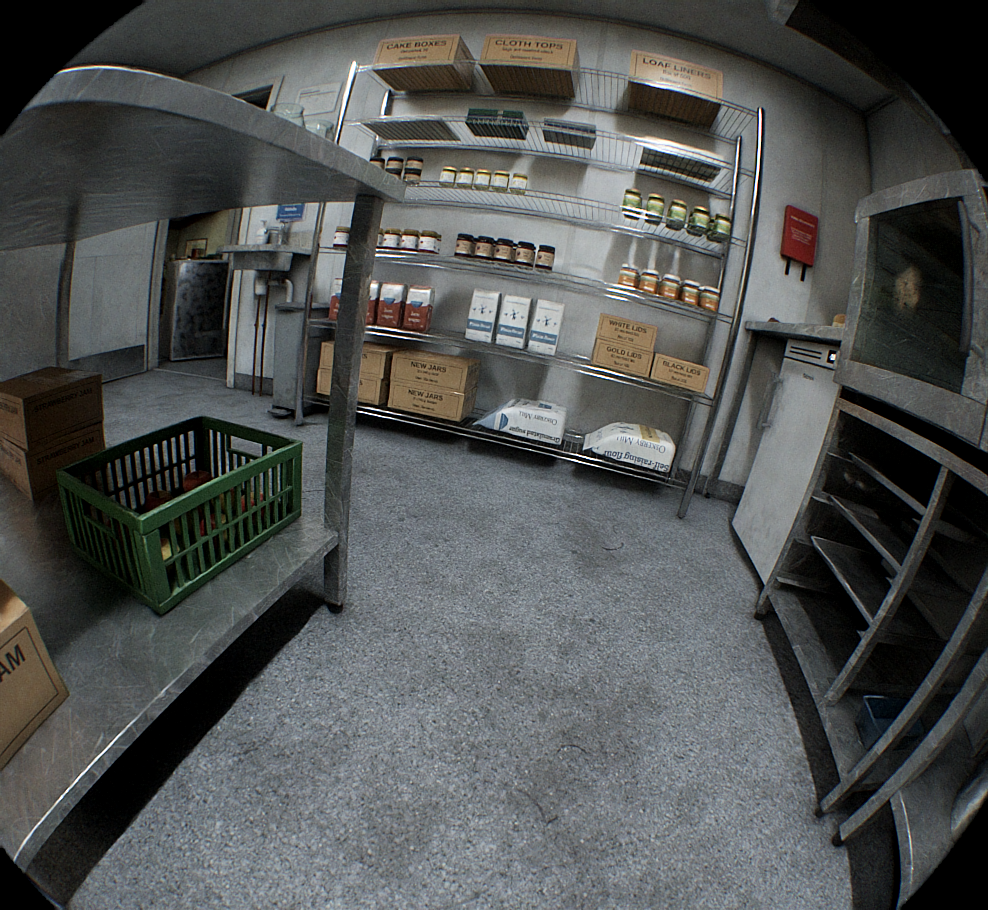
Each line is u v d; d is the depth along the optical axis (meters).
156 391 2.392
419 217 2.056
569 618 1.139
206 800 0.515
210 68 1.834
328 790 0.603
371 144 1.947
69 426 0.814
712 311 1.541
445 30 1.585
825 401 1.132
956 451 0.908
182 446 1.706
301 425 2.165
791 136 1.409
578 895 0.482
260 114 0.331
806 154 1.424
